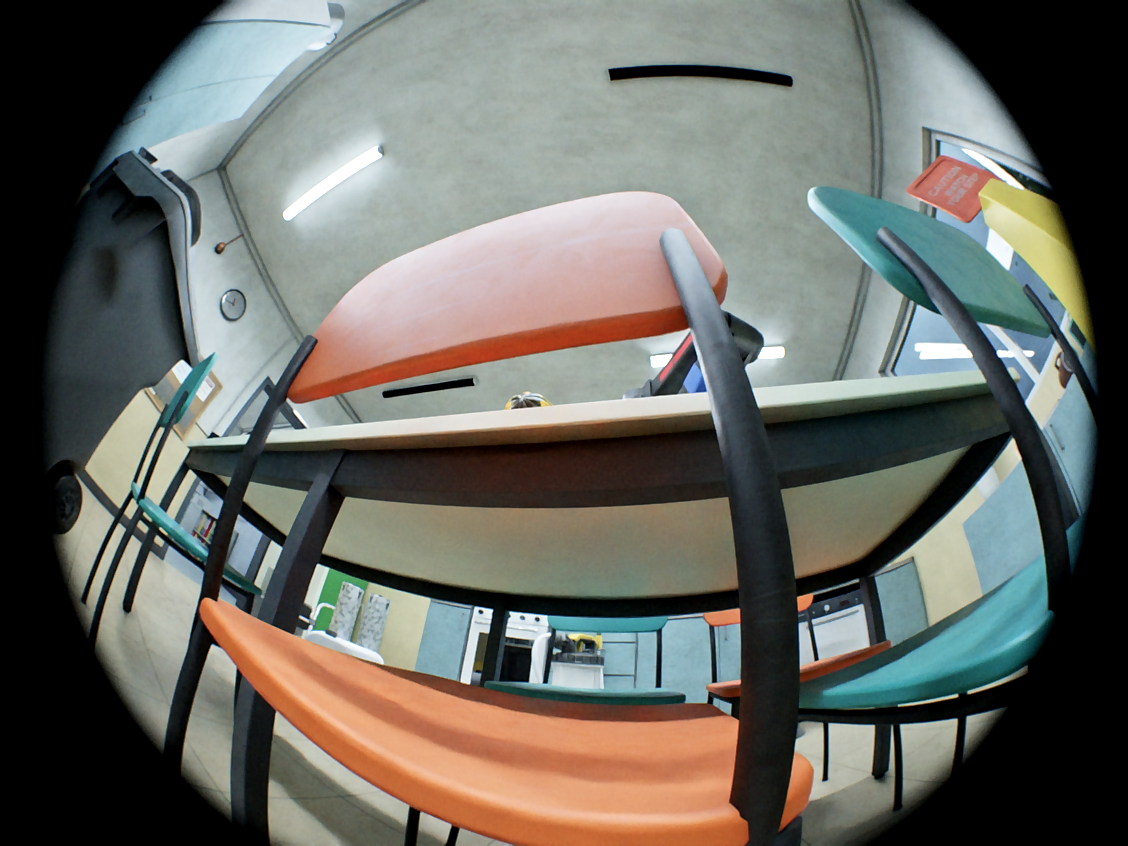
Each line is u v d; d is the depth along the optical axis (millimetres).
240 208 1688
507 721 160
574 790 55
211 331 1694
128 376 362
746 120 1301
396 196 1872
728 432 98
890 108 699
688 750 94
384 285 289
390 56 1059
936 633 133
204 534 2311
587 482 295
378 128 1468
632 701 429
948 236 149
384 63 1092
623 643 1651
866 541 526
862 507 408
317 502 337
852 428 255
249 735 97
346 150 1550
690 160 1591
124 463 742
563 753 98
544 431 329
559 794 51
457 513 491
